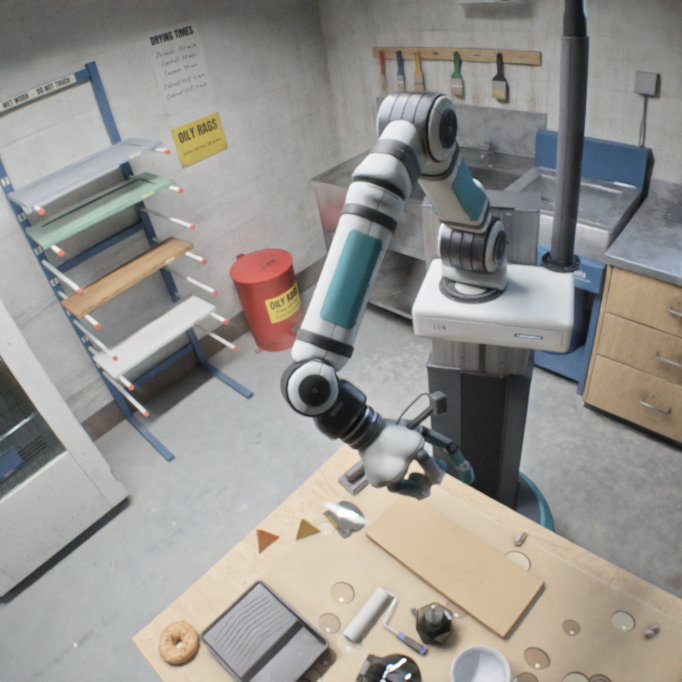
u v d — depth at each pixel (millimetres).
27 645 1716
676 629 791
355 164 2837
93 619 1810
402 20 2453
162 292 2672
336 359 629
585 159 2180
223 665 841
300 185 3156
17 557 1833
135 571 1981
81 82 1970
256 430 2554
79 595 1900
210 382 2895
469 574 951
